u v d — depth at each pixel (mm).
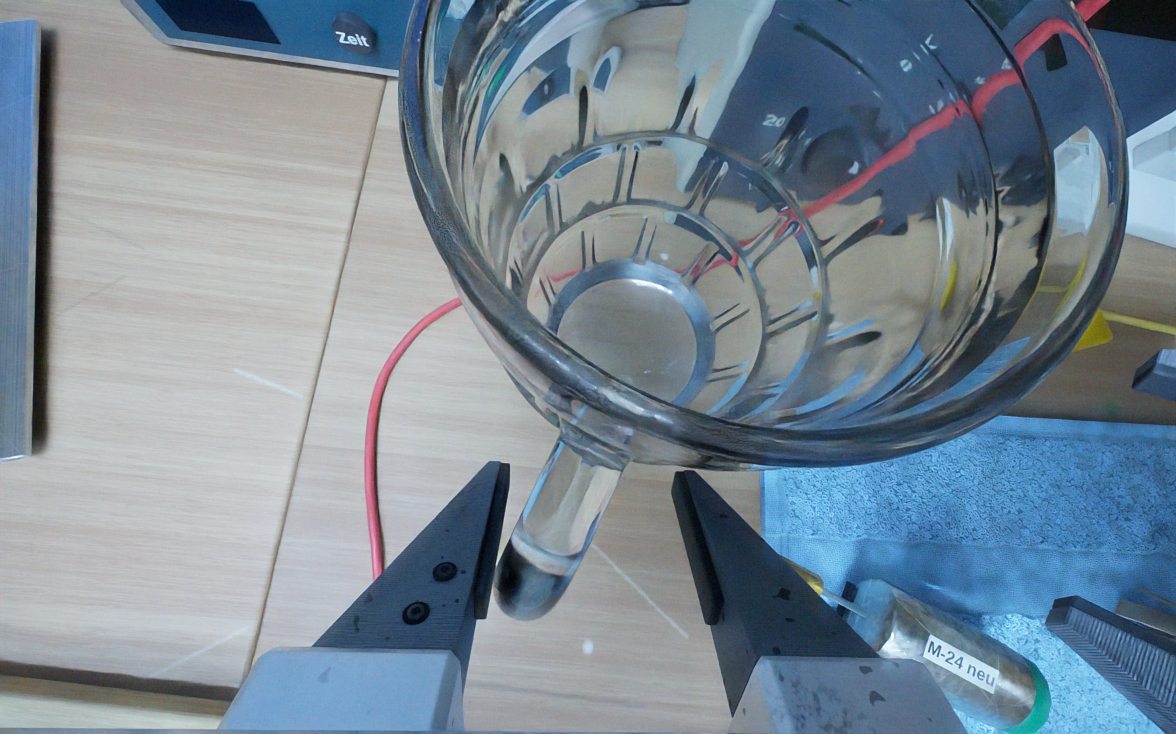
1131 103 132
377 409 181
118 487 171
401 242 198
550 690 167
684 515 95
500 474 98
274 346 185
